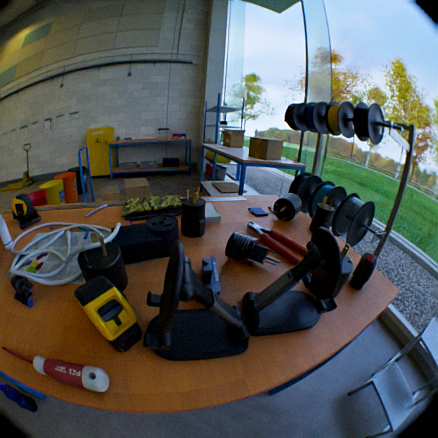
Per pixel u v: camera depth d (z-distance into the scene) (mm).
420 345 367
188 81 3937
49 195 1838
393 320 729
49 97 2930
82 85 3168
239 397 113
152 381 123
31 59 1989
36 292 179
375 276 260
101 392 94
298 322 189
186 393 115
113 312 138
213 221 445
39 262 238
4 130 2609
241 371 141
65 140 3646
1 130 2543
